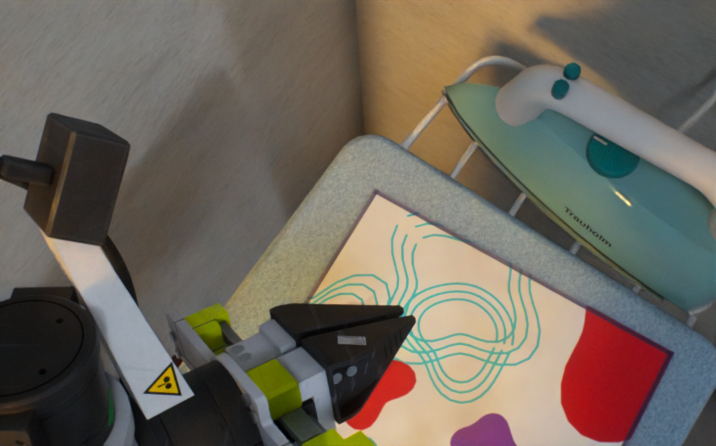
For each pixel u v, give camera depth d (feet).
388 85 4.570
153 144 3.150
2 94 2.301
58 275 3.090
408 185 2.717
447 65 4.015
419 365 2.555
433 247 2.652
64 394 1.154
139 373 1.347
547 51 3.440
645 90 3.268
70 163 1.198
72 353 1.182
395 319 1.567
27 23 2.231
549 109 2.571
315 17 3.749
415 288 2.618
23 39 2.252
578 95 2.352
